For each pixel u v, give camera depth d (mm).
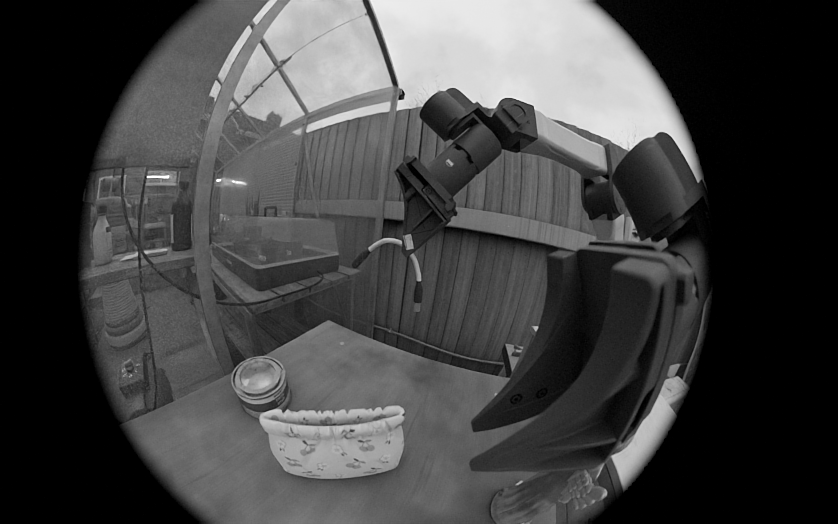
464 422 191
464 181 219
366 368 294
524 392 75
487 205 901
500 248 902
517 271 875
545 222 774
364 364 303
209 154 160
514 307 896
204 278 194
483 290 962
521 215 832
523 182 799
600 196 182
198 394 120
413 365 315
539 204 779
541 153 206
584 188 223
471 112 187
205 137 142
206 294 198
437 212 221
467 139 196
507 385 81
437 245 1039
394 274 1176
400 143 1037
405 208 243
